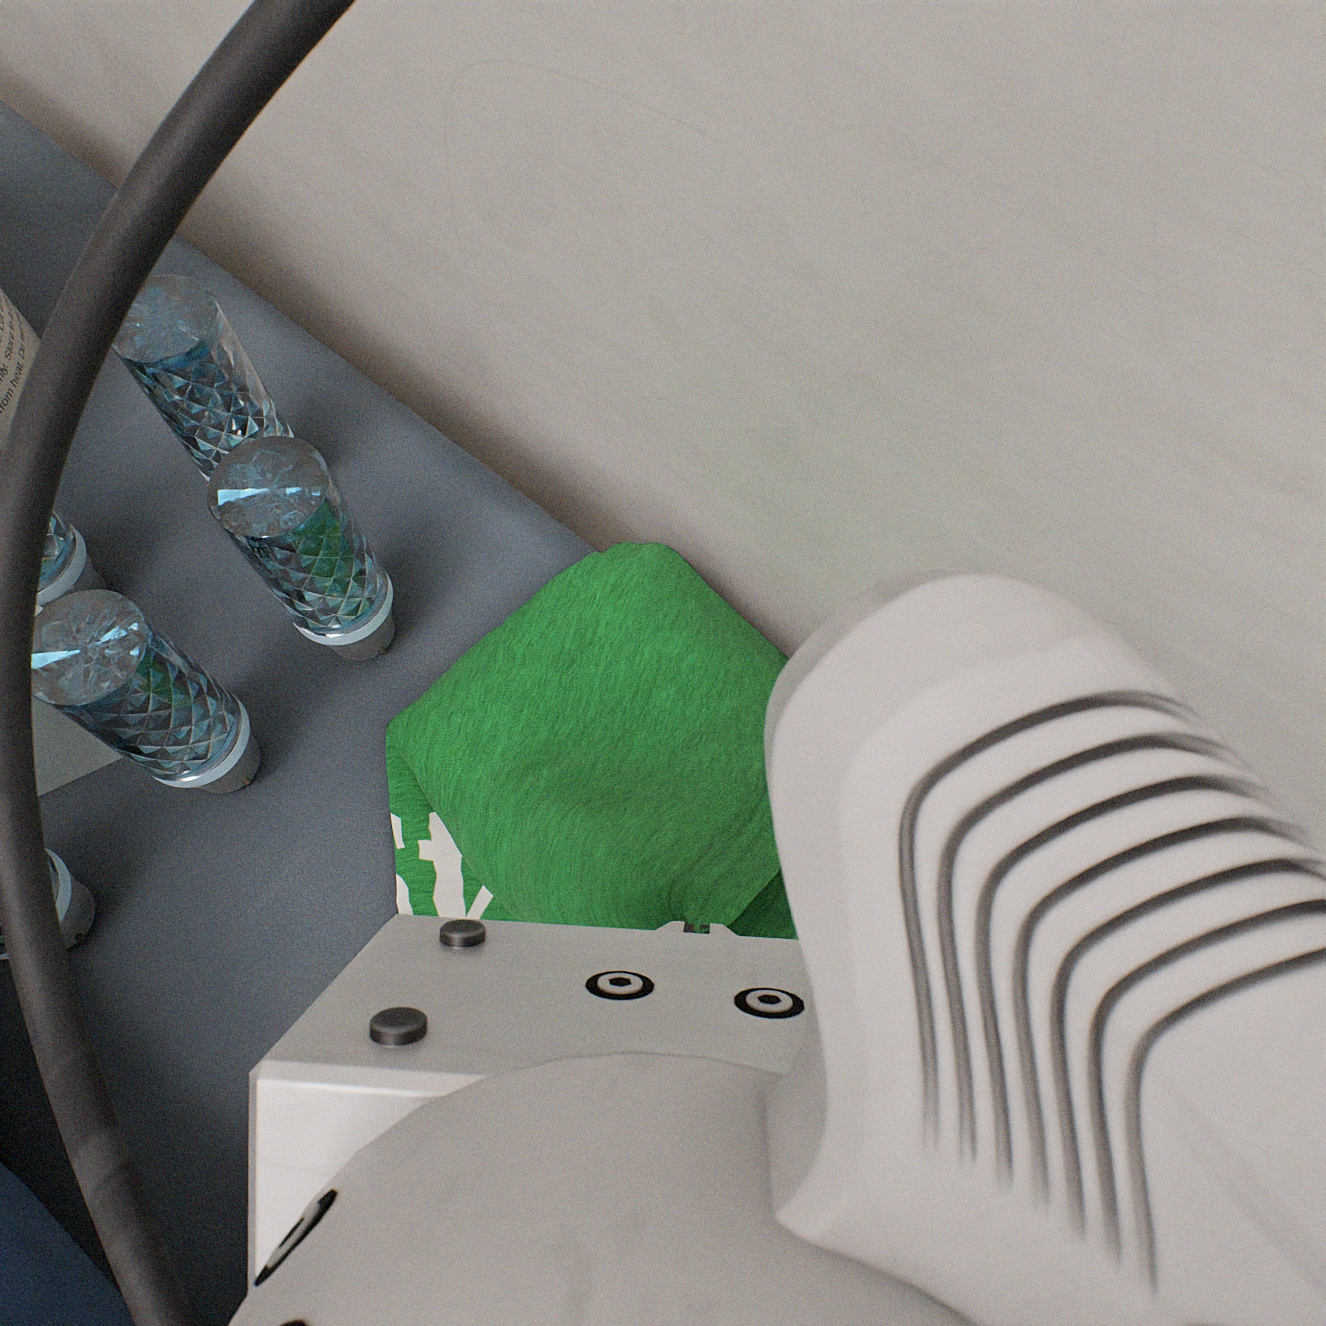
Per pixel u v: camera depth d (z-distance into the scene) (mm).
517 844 292
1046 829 67
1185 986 65
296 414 404
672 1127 79
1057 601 68
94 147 594
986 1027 70
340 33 333
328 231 456
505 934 145
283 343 419
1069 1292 69
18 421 92
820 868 68
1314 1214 67
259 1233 109
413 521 385
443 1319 61
